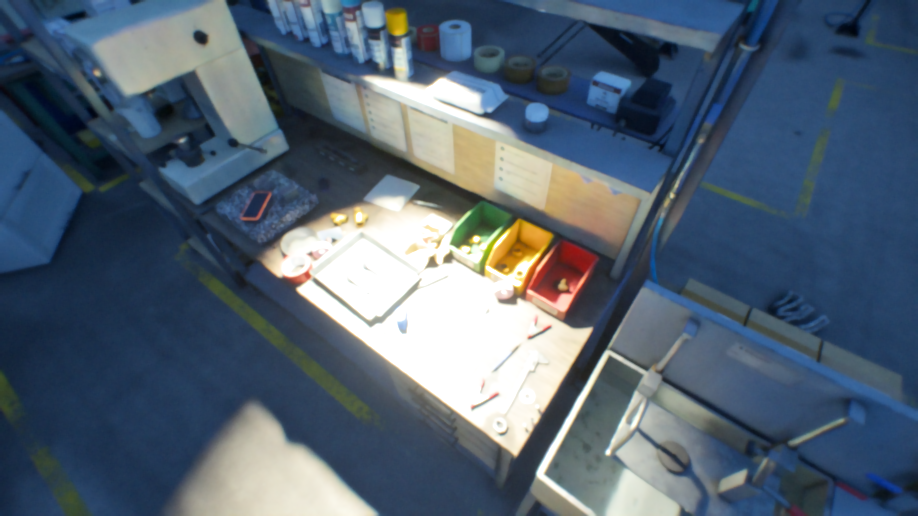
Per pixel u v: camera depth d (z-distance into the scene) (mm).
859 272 2580
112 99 1944
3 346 2374
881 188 3067
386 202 1764
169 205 2206
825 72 4186
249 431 2040
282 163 1969
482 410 1200
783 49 4528
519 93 1344
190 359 2296
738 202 3004
